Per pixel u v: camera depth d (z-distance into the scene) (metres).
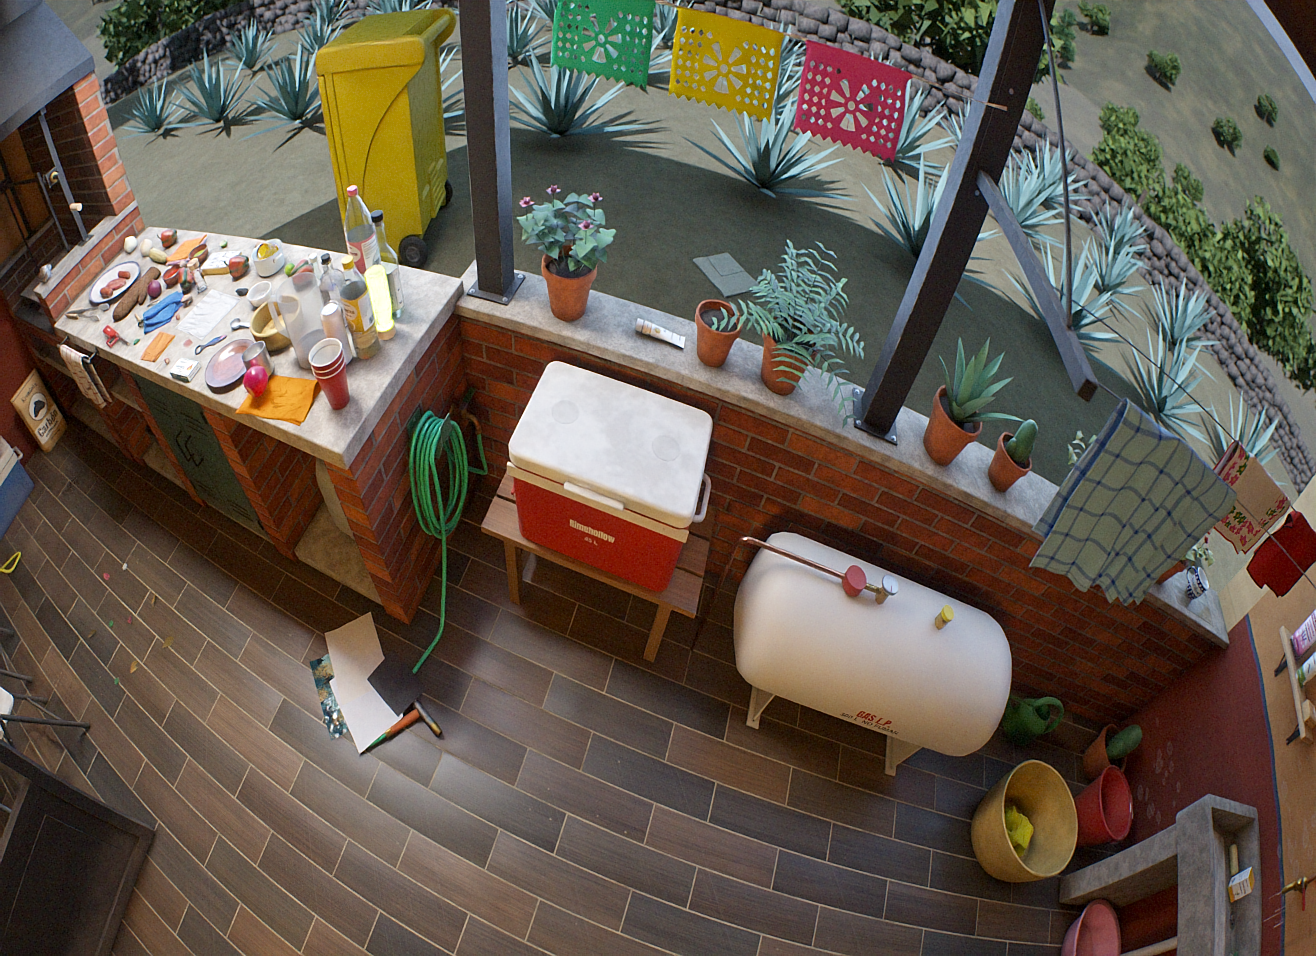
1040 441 2.759
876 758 1.790
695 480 1.468
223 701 1.867
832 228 3.955
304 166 4.488
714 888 1.586
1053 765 1.669
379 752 1.817
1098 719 1.720
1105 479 0.591
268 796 1.694
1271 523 0.490
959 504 1.474
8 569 2.091
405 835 1.668
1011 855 1.310
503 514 1.852
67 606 2.016
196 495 2.318
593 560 1.723
